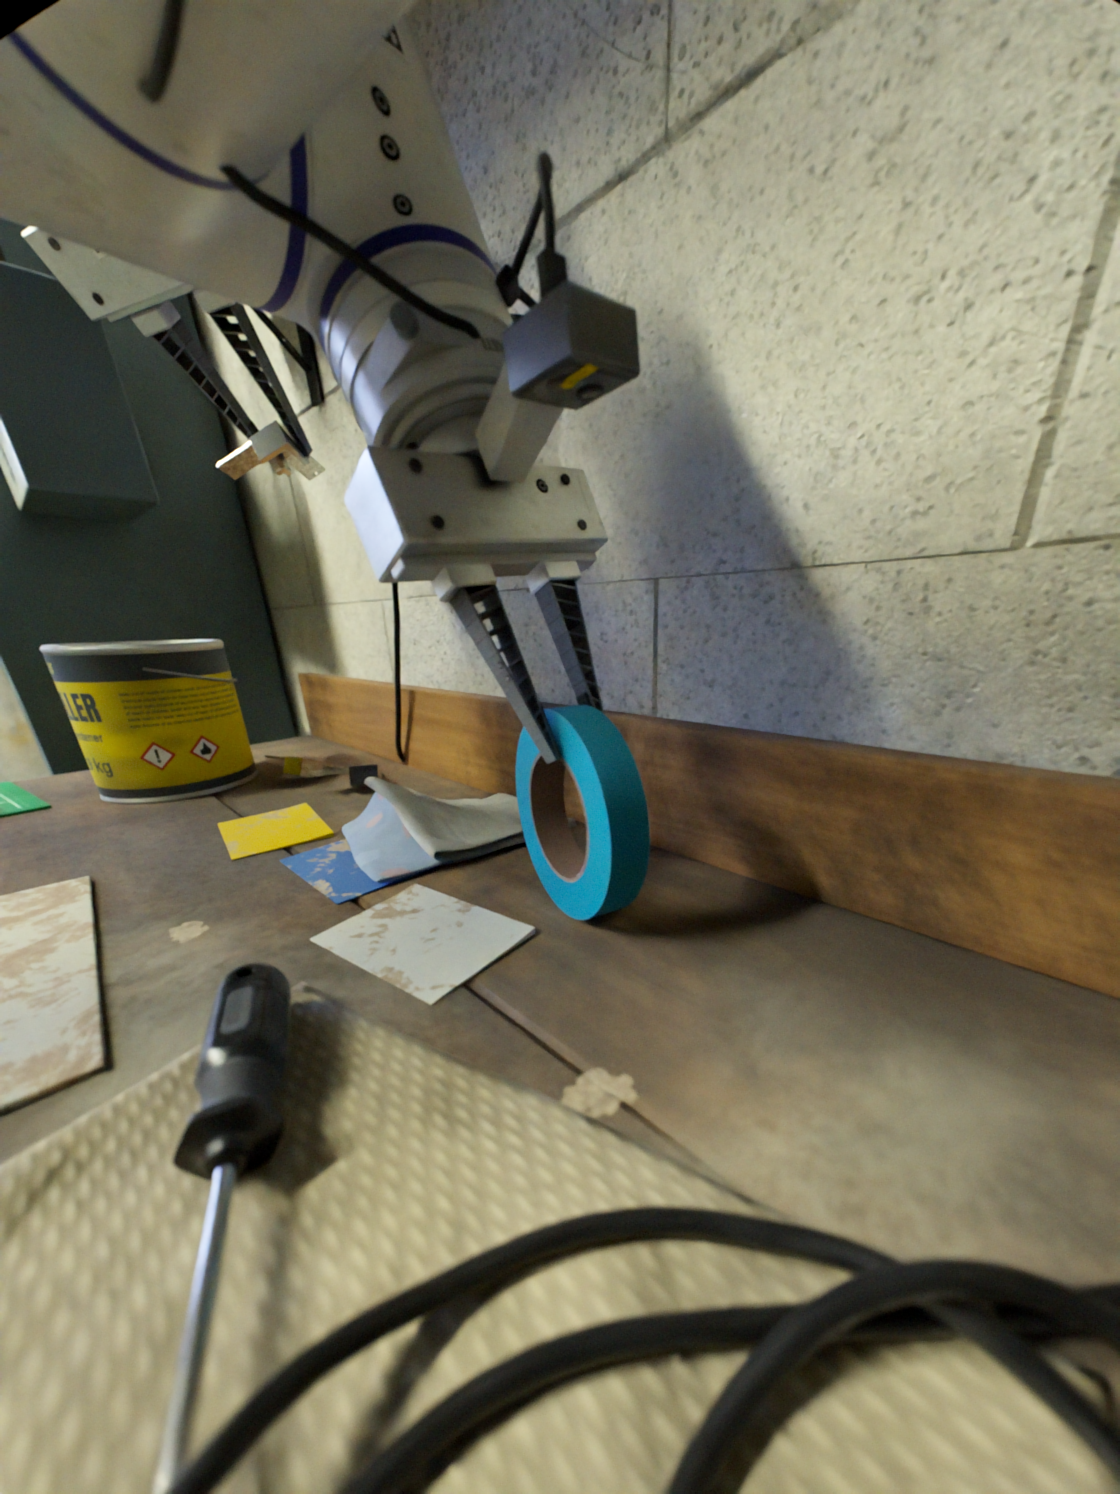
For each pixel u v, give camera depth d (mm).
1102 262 236
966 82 247
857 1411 133
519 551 309
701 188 327
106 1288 163
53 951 326
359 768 607
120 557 852
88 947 329
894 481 300
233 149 186
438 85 435
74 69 166
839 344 300
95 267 404
